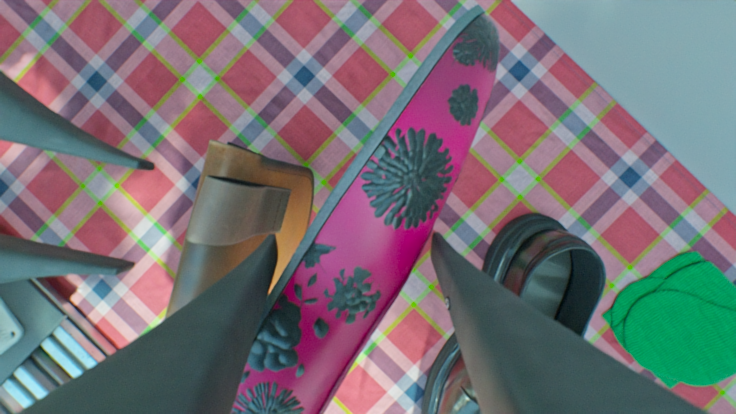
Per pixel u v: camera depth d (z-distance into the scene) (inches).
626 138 15.25
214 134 15.77
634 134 15.24
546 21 14.69
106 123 15.91
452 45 5.37
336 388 5.40
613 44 13.06
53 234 16.06
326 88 15.60
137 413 2.78
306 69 15.61
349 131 15.60
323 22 15.55
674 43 11.27
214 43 15.71
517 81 15.35
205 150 15.80
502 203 15.45
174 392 3.00
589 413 2.78
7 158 16.07
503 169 15.43
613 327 15.20
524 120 15.37
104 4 15.83
